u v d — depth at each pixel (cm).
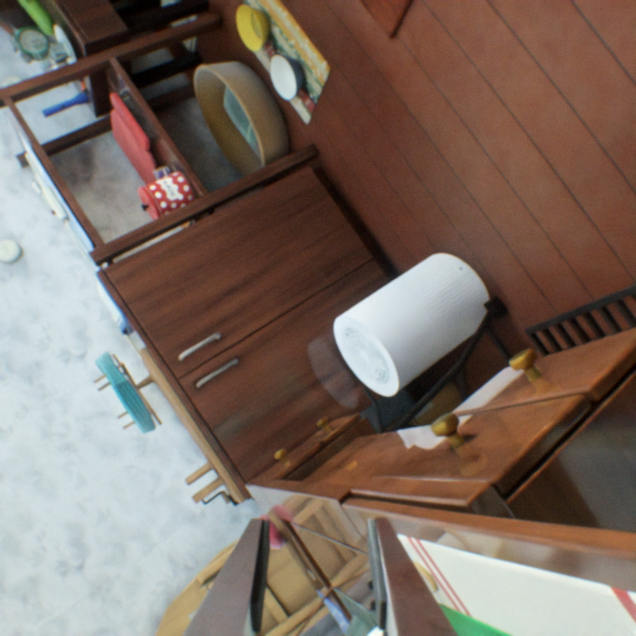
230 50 171.3
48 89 144.9
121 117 154.6
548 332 105.9
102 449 155.5
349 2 118.0
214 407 131.4
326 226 154.0
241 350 137.1
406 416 116.2
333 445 103.6
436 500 35.9
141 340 131.1
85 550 147.2
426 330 124.3
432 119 117.4
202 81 176.7
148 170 163.1
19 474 147.6
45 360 157.6
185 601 146.0
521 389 48.6
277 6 138.6
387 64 119.4
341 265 151.9
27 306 160.2
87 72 148.6
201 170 188.3
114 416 158.9
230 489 132.6
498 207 115.6
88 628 142.2
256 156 187.7
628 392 38.6
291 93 149.8
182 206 143.8
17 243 164.2
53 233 168.1
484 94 102.9
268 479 98.2
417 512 37.3
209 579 148.0
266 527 15.5
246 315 140.0
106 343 163.8
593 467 36.0
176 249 139.5
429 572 40.1
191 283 138.2
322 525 65.8
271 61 145.8
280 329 141.6
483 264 128.9
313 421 137.4
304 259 149.1
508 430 40.6
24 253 164.0
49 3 150.8
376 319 122.8
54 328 160.7
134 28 156.0
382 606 12.9
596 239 99.9
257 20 140.2
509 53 93.6
